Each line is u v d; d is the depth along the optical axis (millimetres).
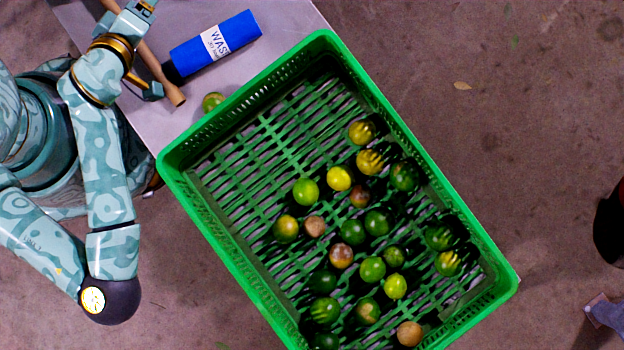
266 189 1722
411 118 2454
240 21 1661
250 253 1707
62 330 2481
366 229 1662
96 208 1109
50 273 1141
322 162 1704
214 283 2469
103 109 1123
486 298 1618
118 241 1111
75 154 1941
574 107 2442
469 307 1666
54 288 2481
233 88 1724
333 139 1703
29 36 2482
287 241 1666
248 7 1723
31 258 1147
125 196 1125
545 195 2444
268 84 1618
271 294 1701
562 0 2442
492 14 2447
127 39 1157
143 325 2474
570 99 2442
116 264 1116
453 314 1696
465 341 2451
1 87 1448
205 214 1632
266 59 1722
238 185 1709
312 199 1662
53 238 1146
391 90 2455
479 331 2450
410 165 1652
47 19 2481
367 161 1651
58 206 2082
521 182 2446
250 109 1703
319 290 1657
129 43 1159
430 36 2452
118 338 2476
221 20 1724
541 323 2445
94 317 1130
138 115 1729
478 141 2449
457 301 1697
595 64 2440
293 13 1721
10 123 1421
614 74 2438
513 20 2446
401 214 1716
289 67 1617
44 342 2482
